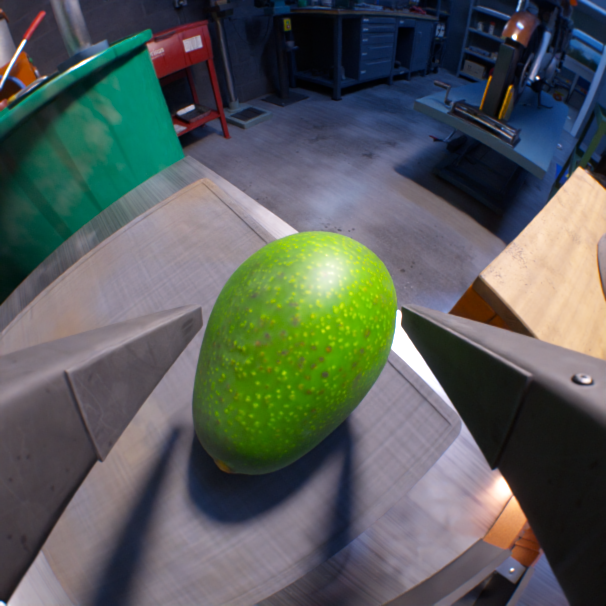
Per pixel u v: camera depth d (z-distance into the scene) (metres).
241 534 0.098
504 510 0.092
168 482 0.110
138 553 0.089
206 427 0.079
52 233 0.230
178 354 0.080
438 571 0.083
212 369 0.080
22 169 0.165
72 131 0.194
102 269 0.177
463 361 0.054
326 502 0.105
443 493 0.104
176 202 0.206
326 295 0.078
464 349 0.054
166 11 1.205
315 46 2.177
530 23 0.489
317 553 0.093
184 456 0.117
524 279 0.180
